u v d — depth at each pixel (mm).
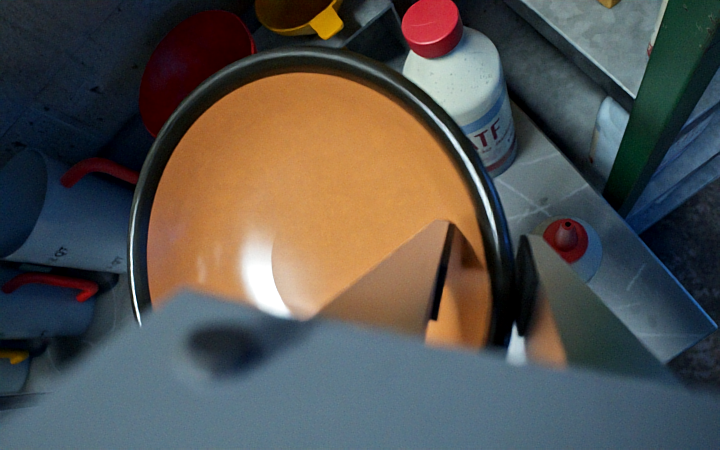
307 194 171
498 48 886
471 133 372
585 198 439
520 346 432
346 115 145
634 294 402
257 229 180
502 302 106
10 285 545
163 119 477
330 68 124
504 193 473
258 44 501
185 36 479
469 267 128
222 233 181
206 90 143
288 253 178
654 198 711
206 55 493
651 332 389
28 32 444
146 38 523
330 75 128
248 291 182
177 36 476
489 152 416
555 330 77
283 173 171
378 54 577
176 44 481
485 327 112
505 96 365
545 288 94
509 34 883
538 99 829
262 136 163
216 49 488
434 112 111
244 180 174
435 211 141
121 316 658
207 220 178
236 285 183
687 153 705
